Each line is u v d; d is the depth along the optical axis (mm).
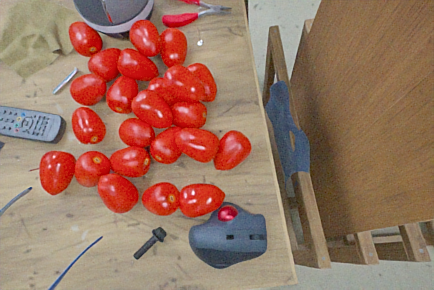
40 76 658
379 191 566
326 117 766
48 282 540
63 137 614
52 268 546
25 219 574
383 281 1122
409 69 448
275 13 1476
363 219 644
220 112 598
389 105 502
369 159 585
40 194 585
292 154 772
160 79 578
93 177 529
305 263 850
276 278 506
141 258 535
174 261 528
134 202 532
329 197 819
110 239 549
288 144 828
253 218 509
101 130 571
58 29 684
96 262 541
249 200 545
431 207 442
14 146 618
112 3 566
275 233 525
